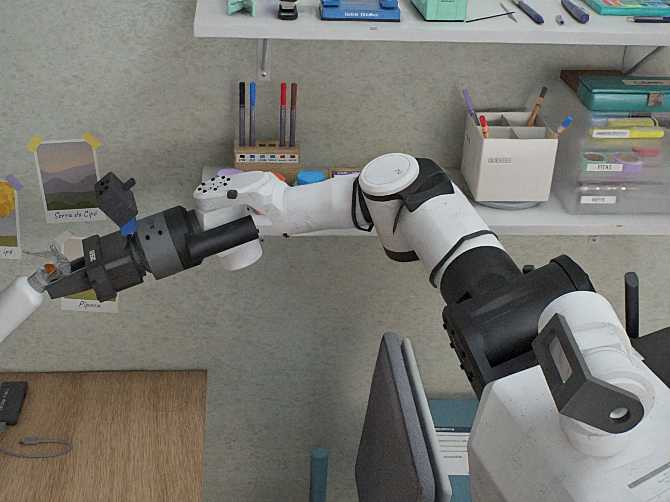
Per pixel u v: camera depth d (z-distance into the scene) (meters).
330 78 1.564
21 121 1.553
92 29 1.493
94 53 1.511
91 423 1.652
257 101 1.572
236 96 1.565
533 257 1.760
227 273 1.720
